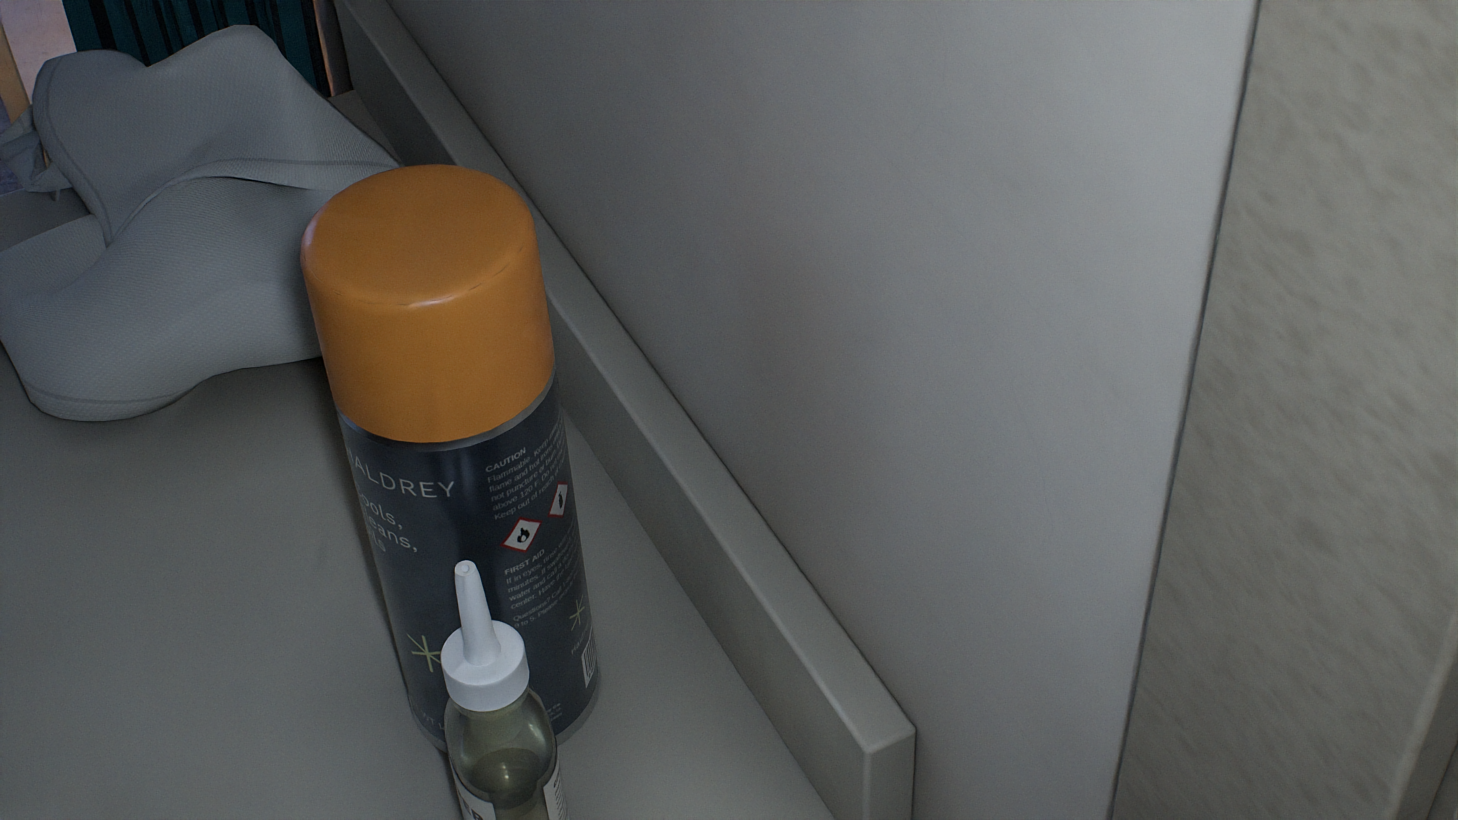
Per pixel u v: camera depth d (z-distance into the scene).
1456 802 0.313
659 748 0.611
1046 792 0.472
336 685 0.635
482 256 0.486
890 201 0.434
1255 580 0.324
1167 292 0.340
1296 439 0.298
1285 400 0.297
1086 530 0.402
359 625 0.655
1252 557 0.322
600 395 0.671
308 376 0.752
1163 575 0.353
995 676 0.476
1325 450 0.292
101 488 0.709
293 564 0.677
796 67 0.457
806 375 0.525
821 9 0.432
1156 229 0.336
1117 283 0.355
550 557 0.559
